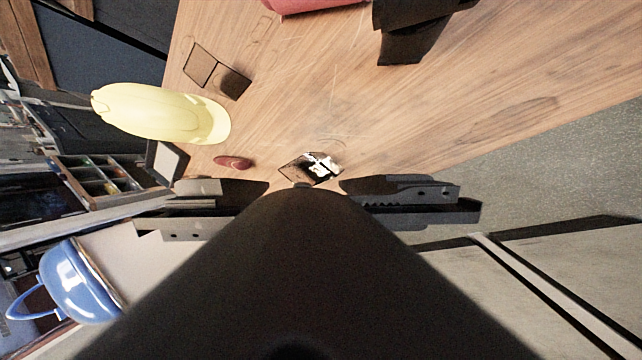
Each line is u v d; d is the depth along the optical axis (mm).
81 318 186
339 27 201
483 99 165
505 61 151
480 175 786
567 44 133
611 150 590
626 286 452
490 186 783
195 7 290
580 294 483
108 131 1851
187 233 72
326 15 203
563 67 137
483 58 156
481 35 152
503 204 784
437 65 172
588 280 501
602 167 612
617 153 587
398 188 70
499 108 162
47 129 1449
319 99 244
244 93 306
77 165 1717
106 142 1722
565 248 608
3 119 1754
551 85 143
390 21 110
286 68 251
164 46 878
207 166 458
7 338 2986
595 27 125
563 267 561
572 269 544
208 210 72
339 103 232
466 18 152
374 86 205
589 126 594
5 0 535
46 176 1552
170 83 404
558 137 636
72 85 824
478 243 891
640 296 425
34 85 1517
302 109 262
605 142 590
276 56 252
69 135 1535
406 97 194
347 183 131
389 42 152
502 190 768
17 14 569
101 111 258
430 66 175
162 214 68
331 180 283
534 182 710
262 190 136
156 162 603
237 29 267
